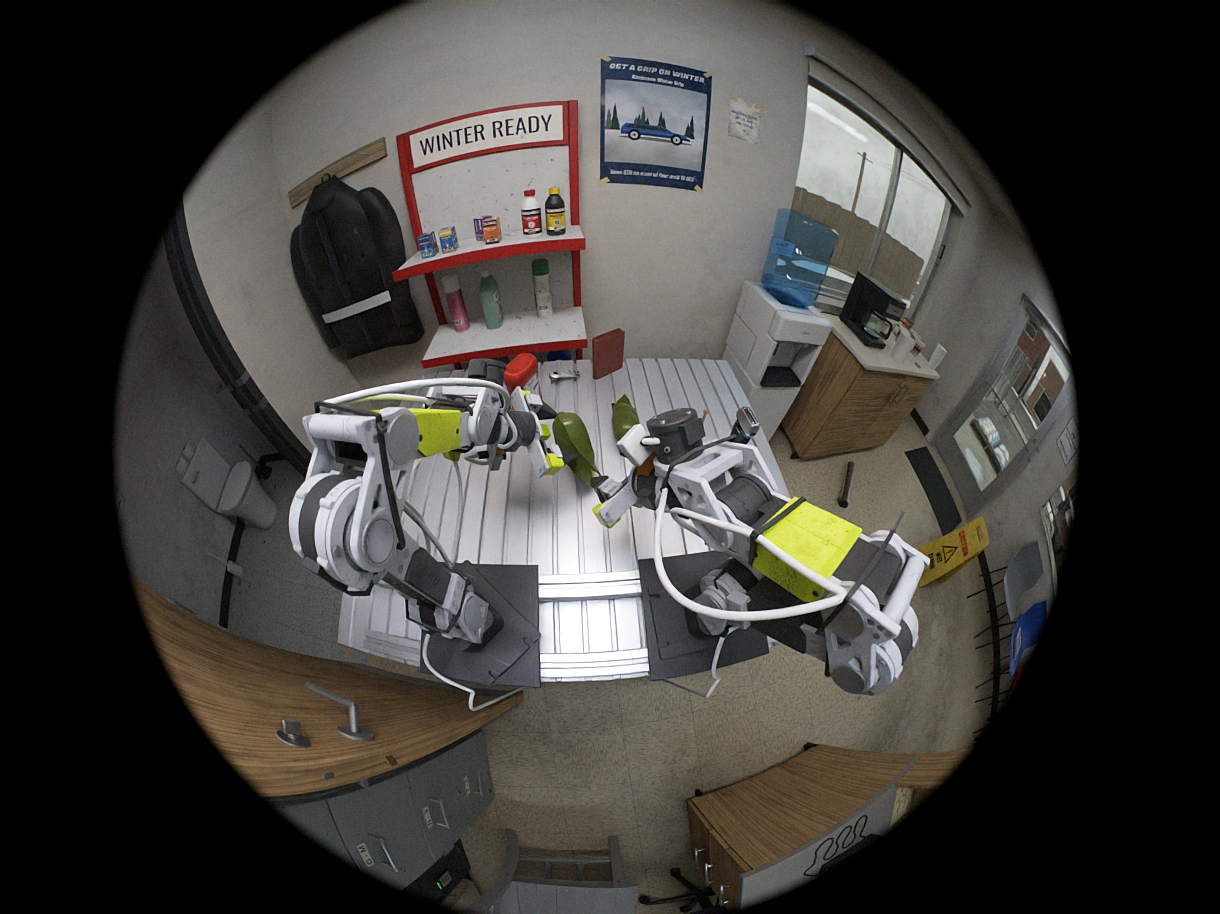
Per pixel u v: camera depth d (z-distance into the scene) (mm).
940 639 775
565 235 811
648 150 722
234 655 185
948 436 1614
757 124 569
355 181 576
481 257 757
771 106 480
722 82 437
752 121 563
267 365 663
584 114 595
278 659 370
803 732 756
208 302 281
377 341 1058
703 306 1304
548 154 689
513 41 284
